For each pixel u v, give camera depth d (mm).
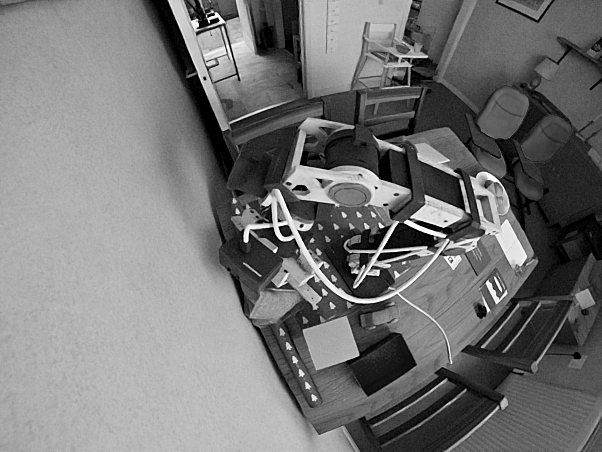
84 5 131
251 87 2170
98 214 159
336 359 478
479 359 1094
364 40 1474
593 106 745
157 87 447
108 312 131
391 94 748
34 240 76
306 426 473
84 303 107
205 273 440
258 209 716
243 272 233
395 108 1973
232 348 378
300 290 307
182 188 490
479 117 1122
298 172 185
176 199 426
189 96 978
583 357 598
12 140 64
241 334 471
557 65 800
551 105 988
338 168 188
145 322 180
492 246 646
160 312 218
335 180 188
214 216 736
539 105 1025
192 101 1040
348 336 498
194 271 386
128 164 247
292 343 541
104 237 161
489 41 1282
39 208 84
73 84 126
